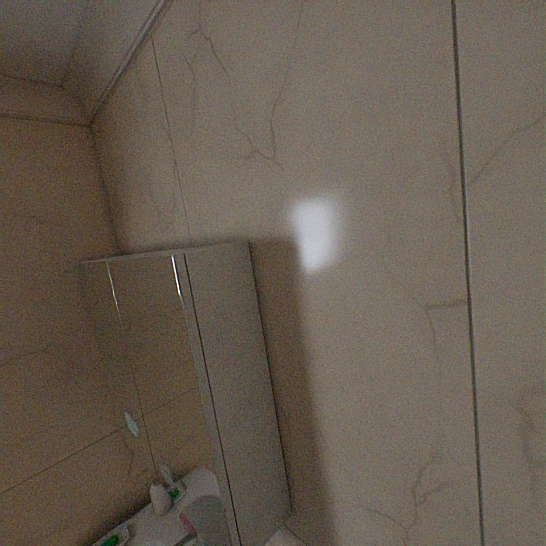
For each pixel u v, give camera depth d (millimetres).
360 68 348
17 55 795
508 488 328
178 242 781
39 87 937
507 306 294
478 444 343
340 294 438
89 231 1090
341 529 548
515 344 296
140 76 741
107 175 1078
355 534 524
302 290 492
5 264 927
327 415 512
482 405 330
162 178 771
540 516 312
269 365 603
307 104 410
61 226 1030
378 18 323
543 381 286
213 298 508
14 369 942
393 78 325
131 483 1194
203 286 494
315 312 481
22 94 935
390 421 422
